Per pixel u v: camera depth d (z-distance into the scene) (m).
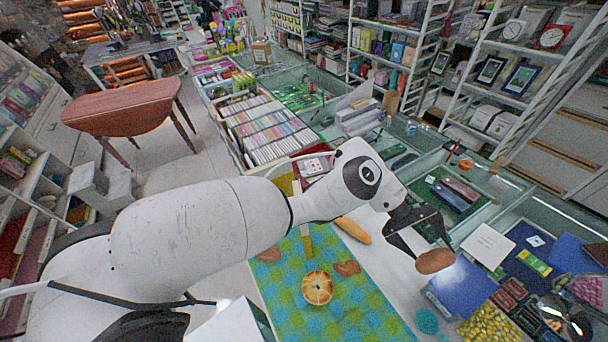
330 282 0.669
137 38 3.303
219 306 1.443
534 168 1.818
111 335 0.166
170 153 2.643
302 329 0.619
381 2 2.036
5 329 0.912
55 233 1.346
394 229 0.504
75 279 0.200
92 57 2.780
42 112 1.977
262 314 0.950
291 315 0.645
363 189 0.389
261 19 4.509
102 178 2.064
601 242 0.660
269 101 1.570
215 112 1.509
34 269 1.090
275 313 0.653
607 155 1.441
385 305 0.644
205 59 2.346
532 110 1.404
